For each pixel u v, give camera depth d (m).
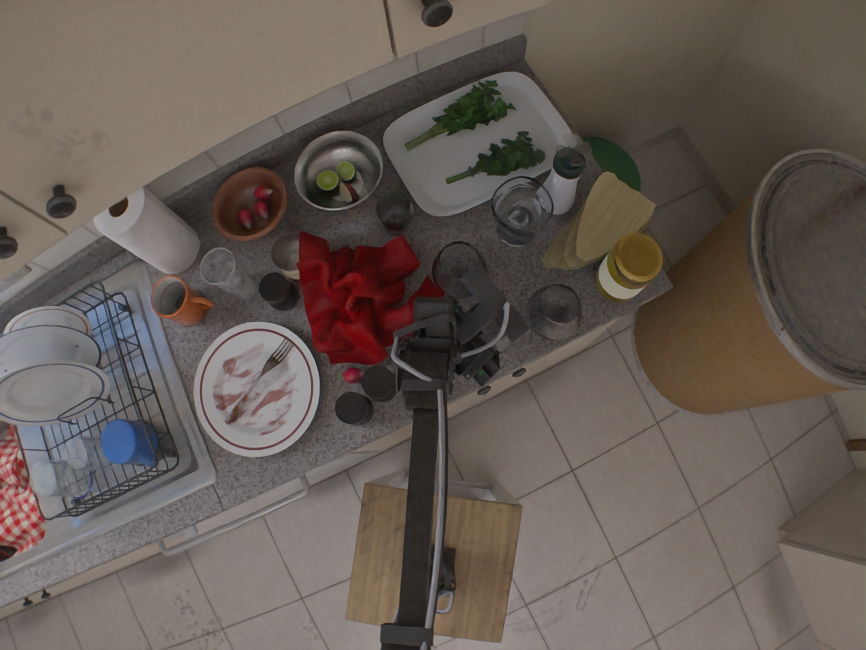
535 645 1.709
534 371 1.671
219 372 1.010
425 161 1.087
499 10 0.513
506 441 1.860
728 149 1.786
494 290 0.807
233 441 0.977
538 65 1.217
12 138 0.356
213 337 1.038
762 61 1.390
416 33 0.498
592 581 1.745
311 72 0.485
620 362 1.893
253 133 0.994
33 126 0.360
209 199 1.090
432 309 0.768
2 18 0.270
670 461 1.813
